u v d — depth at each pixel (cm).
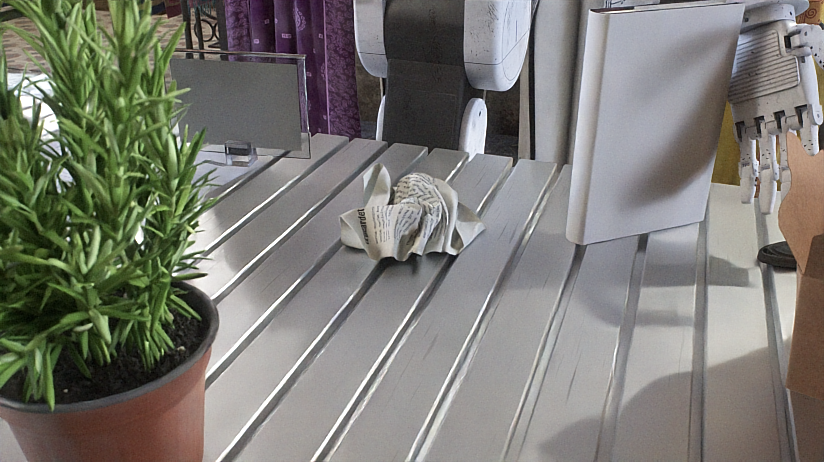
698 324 63.1
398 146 97.0
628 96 67.5
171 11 270.1
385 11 96.9
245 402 52.1
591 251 71.9
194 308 45.8
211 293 64.8
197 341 42.8
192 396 42.2
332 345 58.1
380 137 103.6
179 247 35.4
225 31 335.1
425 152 96.2
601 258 70.7
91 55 40.7
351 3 217.8
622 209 72.9
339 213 79.1
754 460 47.4
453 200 73.3
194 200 39.4
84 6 559.7
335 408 51.6
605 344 58.4
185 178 37.1
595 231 72.8
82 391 38.9
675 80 68.7
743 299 64.3
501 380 54.4
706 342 58.8
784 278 67.5
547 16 199.4
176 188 37.3
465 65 96.0
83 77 34.3
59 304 36.7
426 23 95.2
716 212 79.7
